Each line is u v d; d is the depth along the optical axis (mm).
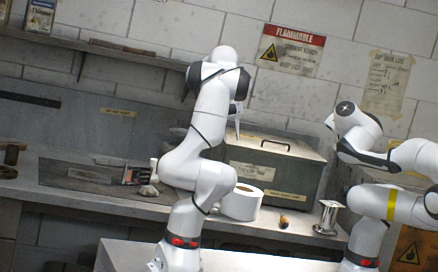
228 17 3708
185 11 3662
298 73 3835
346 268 2909
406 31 3893
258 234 3240
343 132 2934
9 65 3572
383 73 3920
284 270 2974
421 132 4046
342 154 2837
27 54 3575
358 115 2846
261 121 3867
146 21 3640
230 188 2630
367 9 3827
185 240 2638
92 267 3593
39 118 3620
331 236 3343
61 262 3566
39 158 3408
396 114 3988
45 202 3036
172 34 3678
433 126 4050
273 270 2948
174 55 3704
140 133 3728
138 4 3614
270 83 3827
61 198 3044
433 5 3885
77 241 3841
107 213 3131
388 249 3603
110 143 3713
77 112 3647
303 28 3790
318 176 3534
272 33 3761
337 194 3854
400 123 4010
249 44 3759
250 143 3512
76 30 3590
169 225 2673
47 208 3080
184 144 2630
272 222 3336
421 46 3928
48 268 3475
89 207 3075
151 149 3758
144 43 3663
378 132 2851
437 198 2559
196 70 2713
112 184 3304
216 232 3240
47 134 3646
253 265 2948
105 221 3138
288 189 3522
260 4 3721
